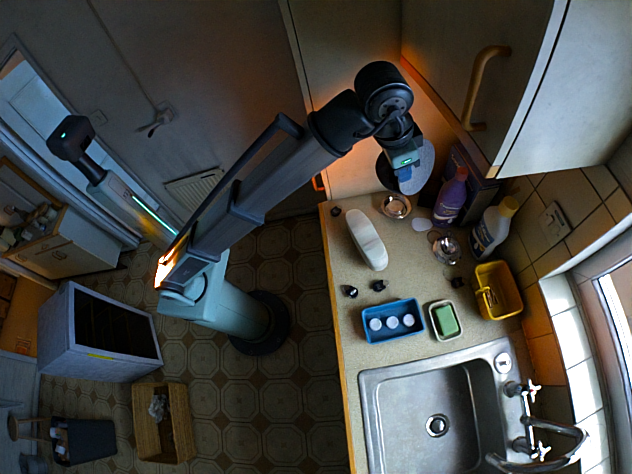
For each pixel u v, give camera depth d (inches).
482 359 23.61
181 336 69.04
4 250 60.37
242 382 59.54
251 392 57.85
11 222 61.08
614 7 3.09
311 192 73.97
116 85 36.79
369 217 35.85
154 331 70.33
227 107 46.96
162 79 38.63
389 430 26.78
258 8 30.96
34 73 38.59
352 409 24.03
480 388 24.53
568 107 7.56
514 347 22.82
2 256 61.72
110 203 26.43
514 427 18.30
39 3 17.64
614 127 7.98
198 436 52.95
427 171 20.89
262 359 61.96
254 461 48.19
